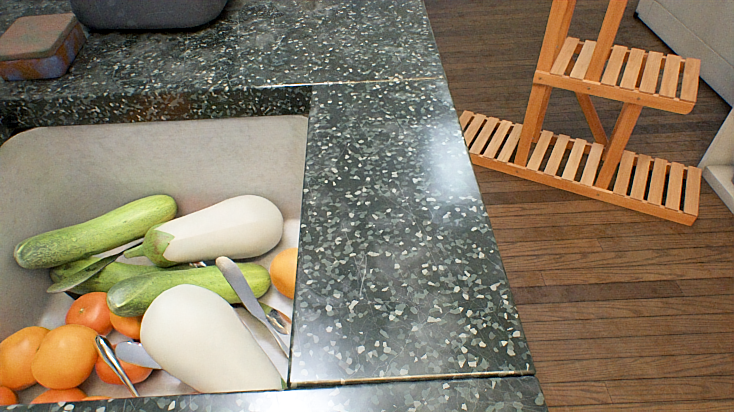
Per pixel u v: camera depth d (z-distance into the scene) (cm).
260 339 52.1
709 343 126.1
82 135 54.1
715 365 121.9
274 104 51.7
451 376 27.3
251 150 56.3
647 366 122.2
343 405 26.3
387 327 29.6
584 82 141.1
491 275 32.1
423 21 59.8
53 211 57.9
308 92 50.9
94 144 55.0
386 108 46.5
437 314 30.1
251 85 50.5
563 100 207.9
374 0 64.9
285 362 50.1
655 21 244.5
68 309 55.8
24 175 53.8
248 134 54.8
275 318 53.6
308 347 28.8
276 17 62.2
